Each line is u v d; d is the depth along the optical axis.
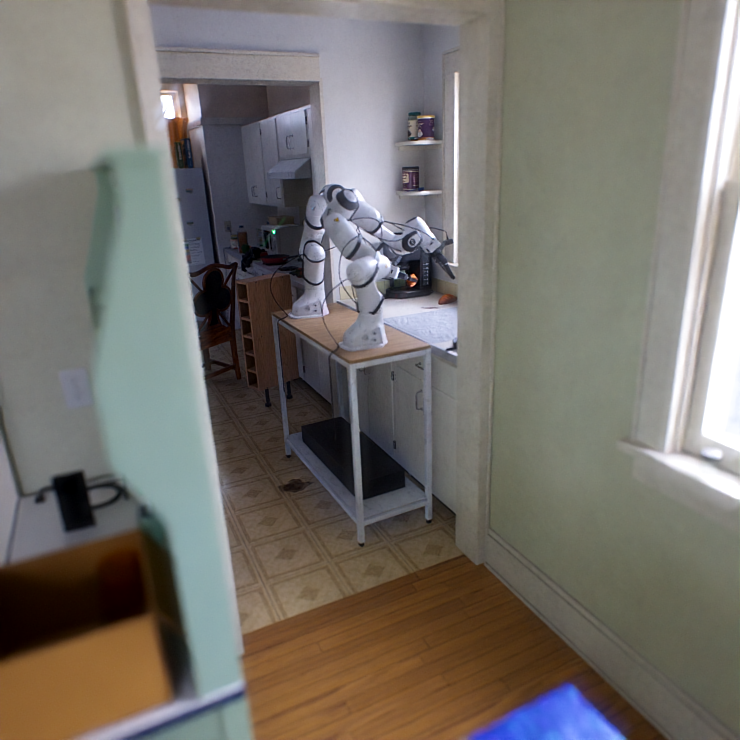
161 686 0.907
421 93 3.437
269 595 2.444
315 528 2.887
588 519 1.956
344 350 2.560
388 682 2.008
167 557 1.162
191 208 6.097
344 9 1.747
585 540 1.988
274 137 5.079
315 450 3.290
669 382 1.548
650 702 1.825
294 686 2.008
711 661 1.612
